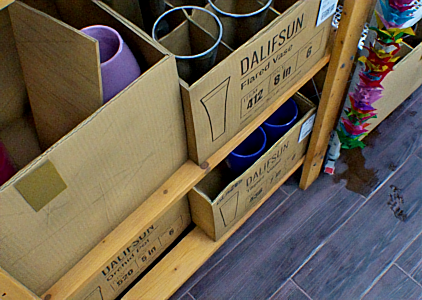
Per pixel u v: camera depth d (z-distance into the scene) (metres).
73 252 0.771
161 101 0.699
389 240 1.407
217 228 1.178
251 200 1.233
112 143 0.668
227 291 1.348
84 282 0.789
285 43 0.826
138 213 0.843
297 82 0.975
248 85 0.822
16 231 0.622
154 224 1.090
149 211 0.845
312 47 0.928
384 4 0.968
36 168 0.580
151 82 0.654
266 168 1.165
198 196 1.089
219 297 1.341
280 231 1.432
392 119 1.616
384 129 1.597
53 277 0.770
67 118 0.722
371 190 1.489
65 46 0.611
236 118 0.869
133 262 1.123
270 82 0.886
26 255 0.673
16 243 0.638
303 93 1.432
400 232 1.418
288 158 1.255
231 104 0.821
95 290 1.054
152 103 0.685
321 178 1.515
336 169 1.529
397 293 1.331
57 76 0.669
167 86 0.689
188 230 1.443
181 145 0.833
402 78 1.274
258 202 1.295
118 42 0.689
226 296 1.342
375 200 1.472
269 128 1.183
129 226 0.832
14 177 0.571
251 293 1.344
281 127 1.175
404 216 1.442
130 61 0.665
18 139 0.919
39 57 0.672
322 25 0.901
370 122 1.350
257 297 1.338
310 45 0.914
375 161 1.539
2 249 0.623
